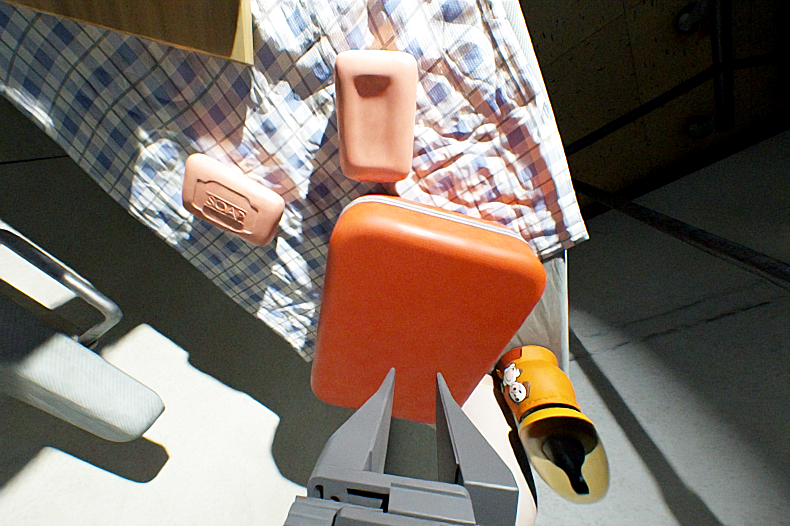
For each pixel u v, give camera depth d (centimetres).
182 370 45.0
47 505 28.8
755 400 45.4
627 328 65.8
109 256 43.5
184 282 51.9
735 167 84.3
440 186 24.4
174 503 37.0
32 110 23.8
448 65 19.7
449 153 22.9
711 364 52.1
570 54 86.5
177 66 21.2
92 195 45.4
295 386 63.0
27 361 21.5
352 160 21.3
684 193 87.8
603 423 54.4
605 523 44.4
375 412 13.0
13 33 20.9
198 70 21.2
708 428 46.0
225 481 43.1
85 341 25.3
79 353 24.0
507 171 23.2
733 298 58.3
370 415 12.8
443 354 24.5
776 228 64.1
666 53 84.4
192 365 46.6
